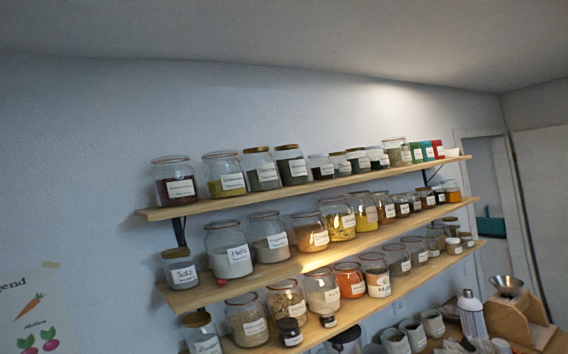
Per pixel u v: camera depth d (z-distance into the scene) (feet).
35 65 2.122
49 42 2.001
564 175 5.959
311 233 2.754
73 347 2.050
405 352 3.368
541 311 3.737
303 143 3.401
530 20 2.791
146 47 2.352
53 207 2.101
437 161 3.654
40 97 2.122
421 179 4.566
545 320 3.732
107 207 2.307
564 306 6.464
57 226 2.100
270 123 3.202
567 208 6.024
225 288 2.117
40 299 1.984
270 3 1.955
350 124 3.839
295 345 2.320
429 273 3.402
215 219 2.774
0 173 1.950
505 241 7.419
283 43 2.697
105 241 2.266
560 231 6.202
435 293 4.534
